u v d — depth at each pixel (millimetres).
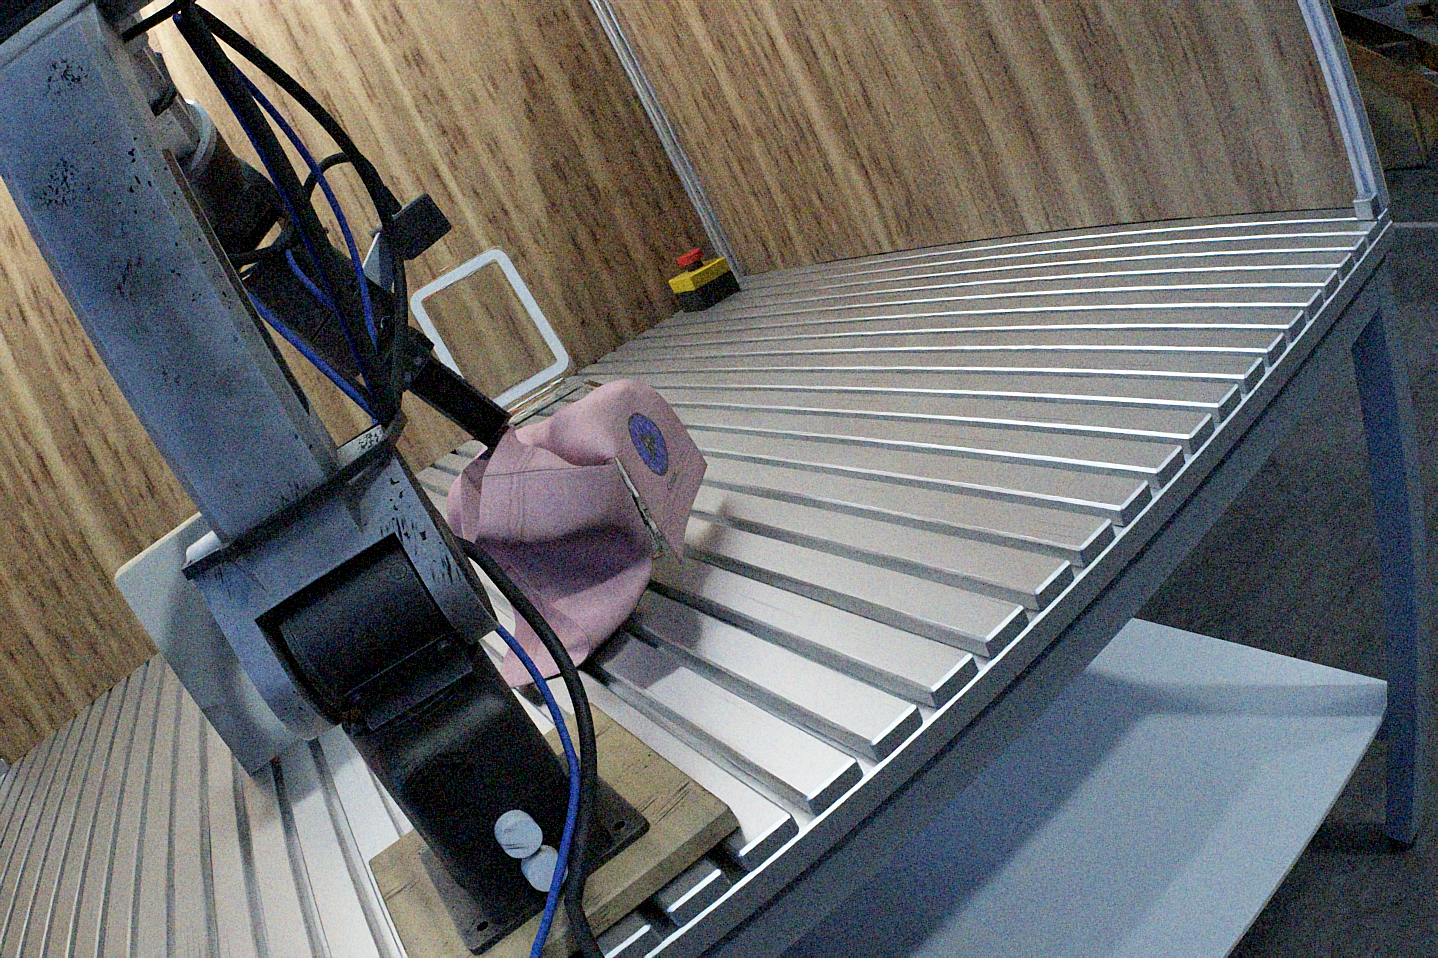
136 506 1125
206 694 625
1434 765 927
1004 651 416
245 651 325
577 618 566
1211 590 1472
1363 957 784
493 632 673
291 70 1141
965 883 928
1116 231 844
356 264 421
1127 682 1067
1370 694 833
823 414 772
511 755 345
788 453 717
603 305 1410
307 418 313
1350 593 1273
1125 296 686
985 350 729
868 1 944
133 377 276
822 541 568
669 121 1399
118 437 1102
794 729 417
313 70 1156
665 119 1396
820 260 1314
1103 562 442
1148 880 809
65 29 222
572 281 1383
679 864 362
